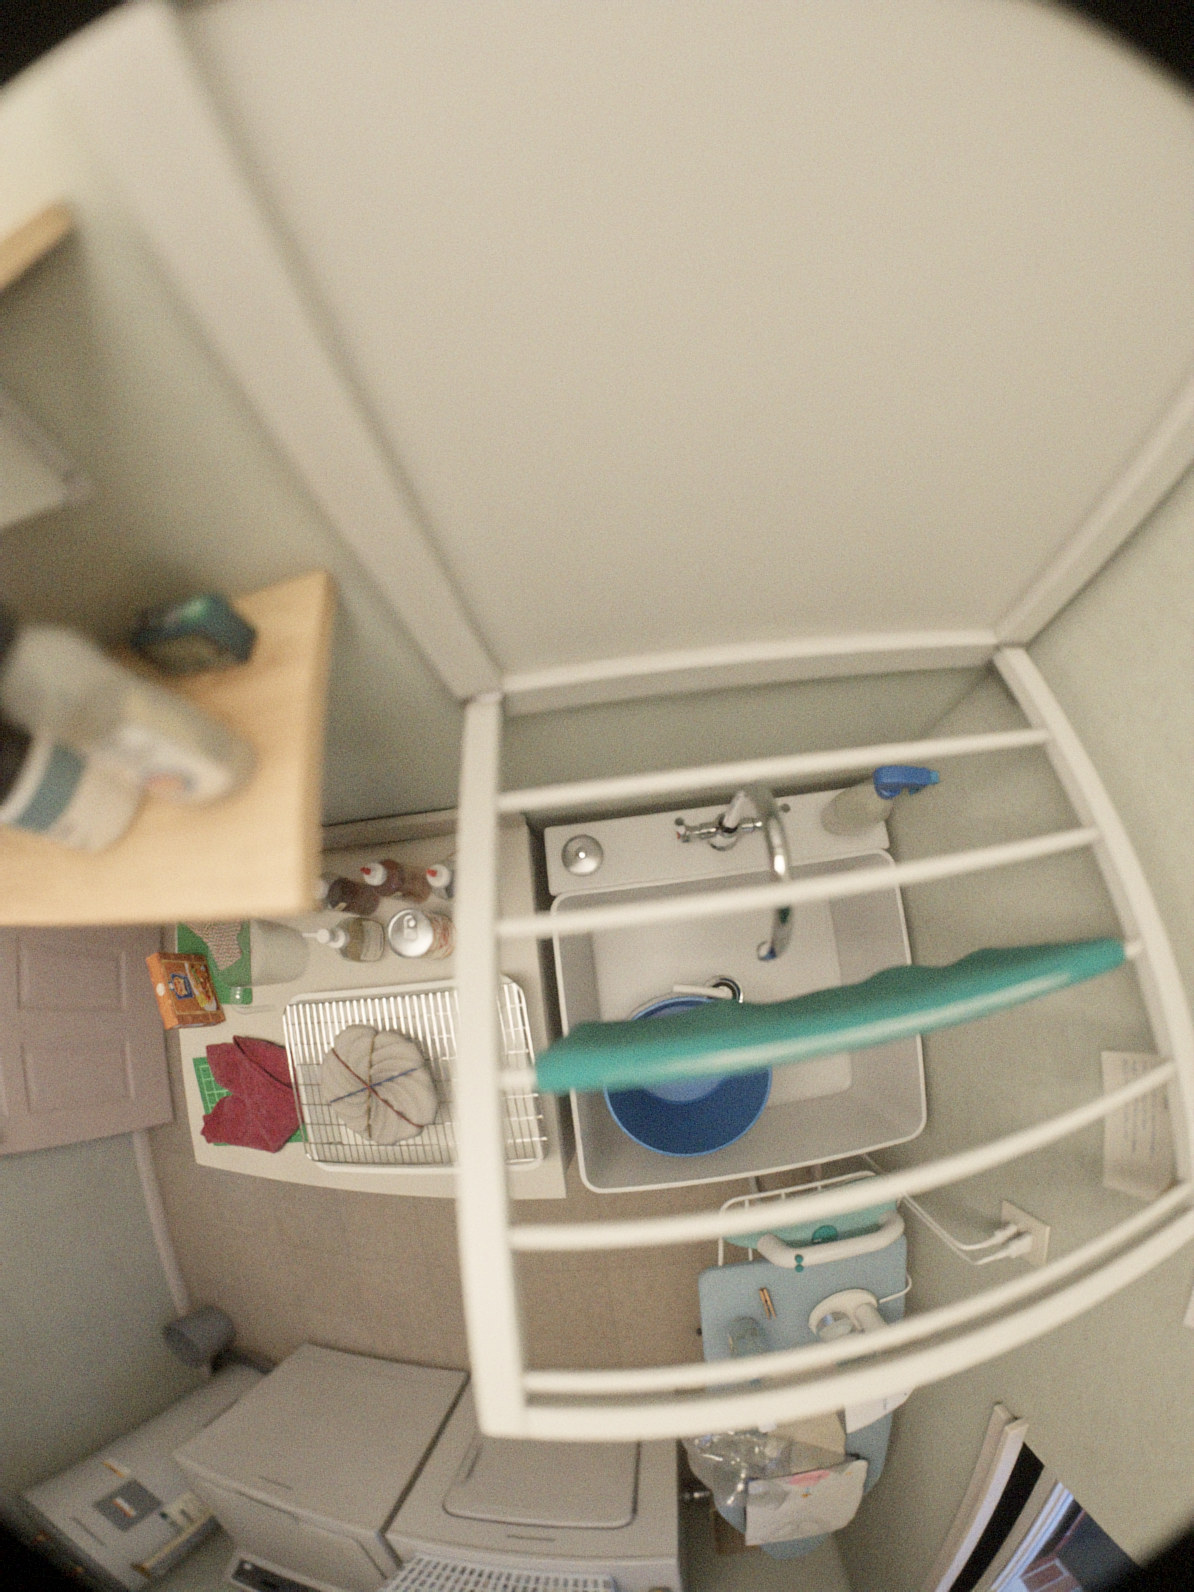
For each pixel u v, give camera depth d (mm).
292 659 296
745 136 95
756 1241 678
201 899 262
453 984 773
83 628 294
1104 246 91
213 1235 1504
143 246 91
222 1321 1343
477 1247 259
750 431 245
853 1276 670
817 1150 786
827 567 360
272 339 147
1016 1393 324
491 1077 314
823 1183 743
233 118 54
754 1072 924
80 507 201
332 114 69
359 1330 1384
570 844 918
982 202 98
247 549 280
